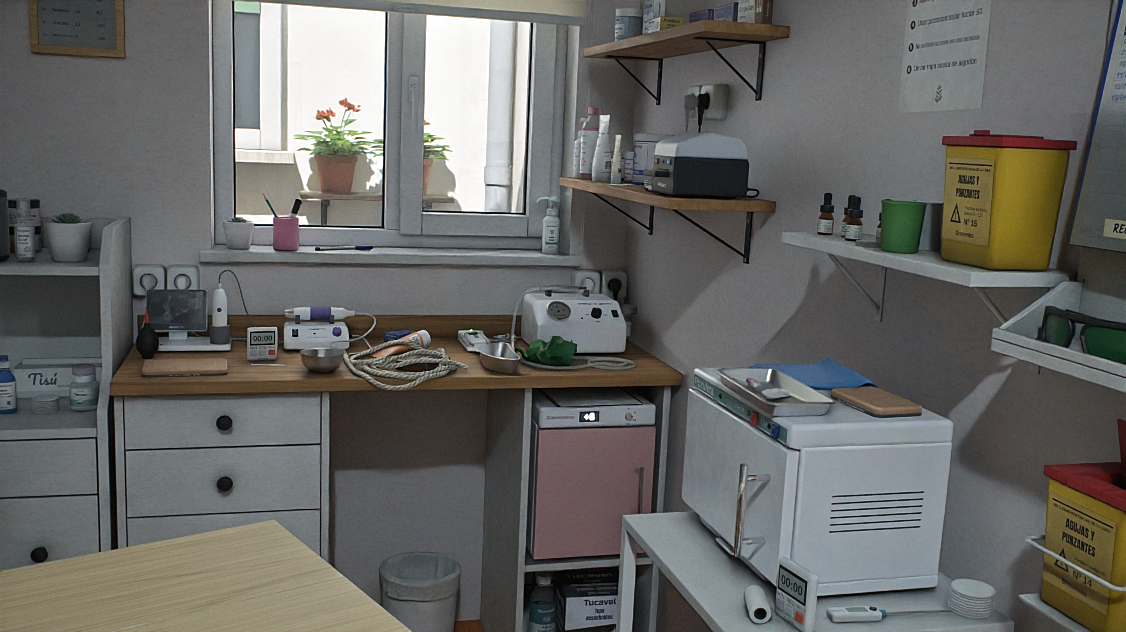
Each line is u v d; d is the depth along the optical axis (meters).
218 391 2.301
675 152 2.061
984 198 1.297
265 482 2.393
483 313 2.938
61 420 2.330
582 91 2.900
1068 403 1.330
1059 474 1.188
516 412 2.603
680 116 2.610
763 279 2.164
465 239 3.006
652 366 2.645
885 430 1.415
